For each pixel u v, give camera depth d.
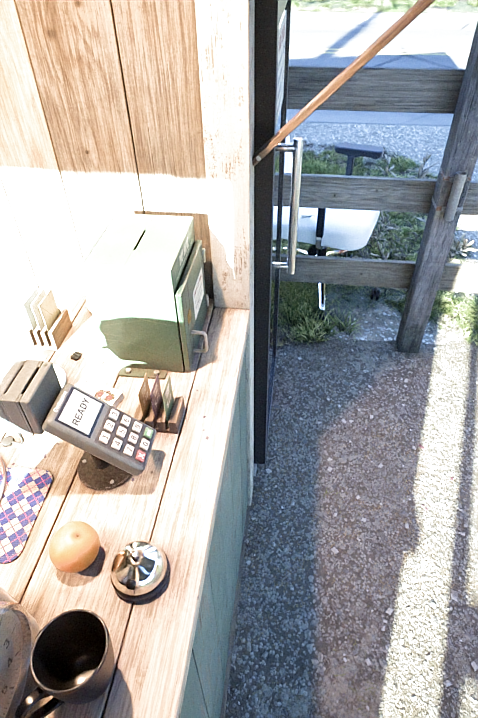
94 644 0.639
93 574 0.729
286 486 1.879
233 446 1.175
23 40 0.901
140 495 0.827
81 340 1.124
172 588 0.714
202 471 0.861
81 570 0.712
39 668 0.567
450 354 2.423
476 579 1.615
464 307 2.675
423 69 1.716
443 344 2.479
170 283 0.892
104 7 0.853
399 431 2.071
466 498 1.836
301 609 1.548
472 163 1.802
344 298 2.763
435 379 2.296
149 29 0.868
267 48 0.930
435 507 1.809
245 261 1.120
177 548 0.758
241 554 1.683
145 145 1.005
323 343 2.490
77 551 0.695
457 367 2.354
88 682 0.540
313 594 1.584
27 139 1.024
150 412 0.920
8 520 0.791
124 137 0.999
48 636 0.588
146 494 0.828
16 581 0.723
